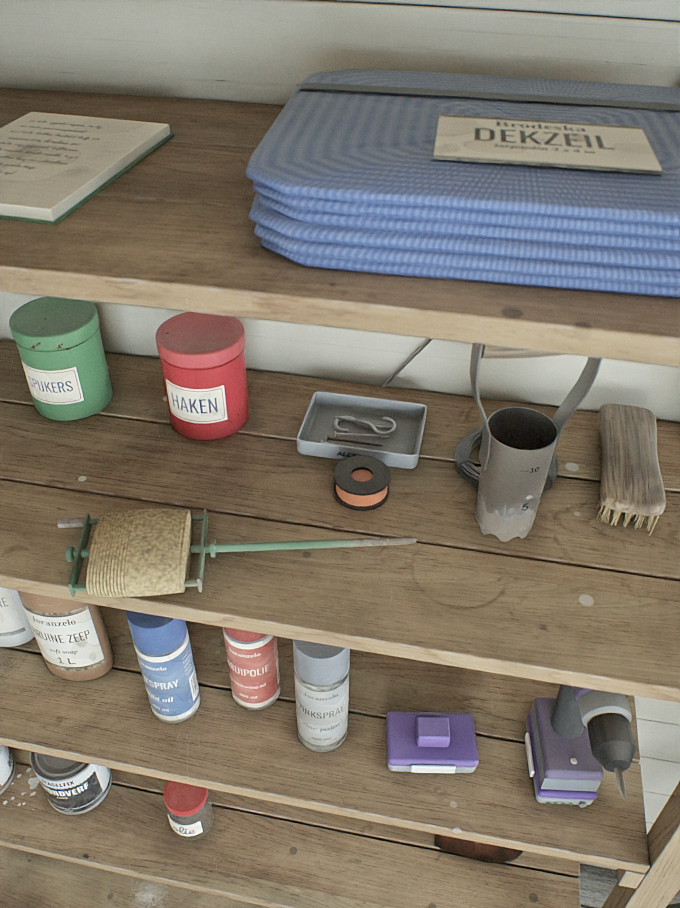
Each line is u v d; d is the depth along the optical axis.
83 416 0.950
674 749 1.405
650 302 0.497
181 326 0.891
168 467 0.886
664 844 0.846
